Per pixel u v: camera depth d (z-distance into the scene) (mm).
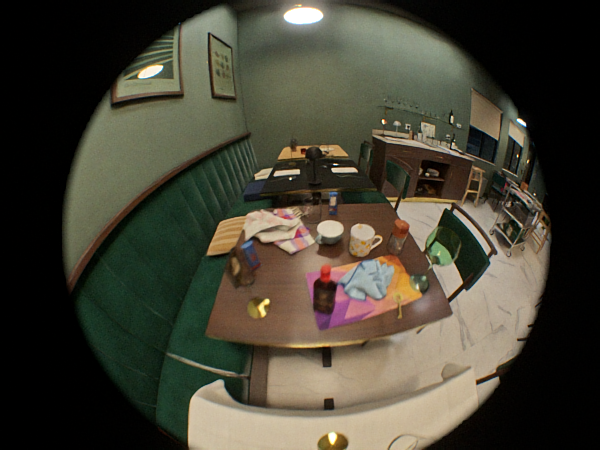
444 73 1161
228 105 1399
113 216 390
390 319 386
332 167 1330
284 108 1878
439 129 1865
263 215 724
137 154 485
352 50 1265
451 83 1242
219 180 1307
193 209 957
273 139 2165
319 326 396
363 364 827
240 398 404
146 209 575
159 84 434
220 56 907
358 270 489
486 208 2153
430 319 358
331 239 587
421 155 1780
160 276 620
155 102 482
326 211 809
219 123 1293
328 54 1340
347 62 1406
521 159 1546
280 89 1693
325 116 1959
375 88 1630
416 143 1754
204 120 1040
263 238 642
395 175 1280
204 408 199
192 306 718
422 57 1095
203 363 494
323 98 1789
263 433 173
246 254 503
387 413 191
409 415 168
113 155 332
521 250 1159
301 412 270
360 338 360
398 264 529
